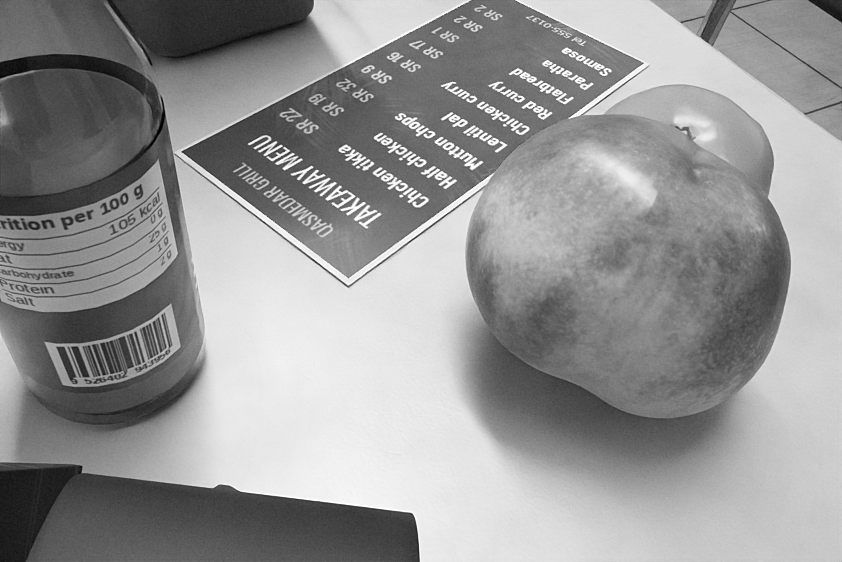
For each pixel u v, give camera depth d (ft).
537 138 0.756
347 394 0.816
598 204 0.666
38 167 0.584
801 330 0.920
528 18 1.353
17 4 1.275
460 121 1.141
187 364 0.776
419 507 0.737
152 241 0.640
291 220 0.977
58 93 0.647
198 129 1.094
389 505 0.736
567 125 0.746
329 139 1.091
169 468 0.746
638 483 0.770
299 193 1.012
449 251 0.968
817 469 0.795
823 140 1.179
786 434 0.821
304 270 0.929
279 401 0.804
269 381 0.820
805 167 1.132
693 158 0.719
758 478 0.784
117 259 0.620
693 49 1.331
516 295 0.709
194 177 1.026
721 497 0.766
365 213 0.995
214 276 0.913
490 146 1.106
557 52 1.286
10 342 0.694
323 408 0.802
